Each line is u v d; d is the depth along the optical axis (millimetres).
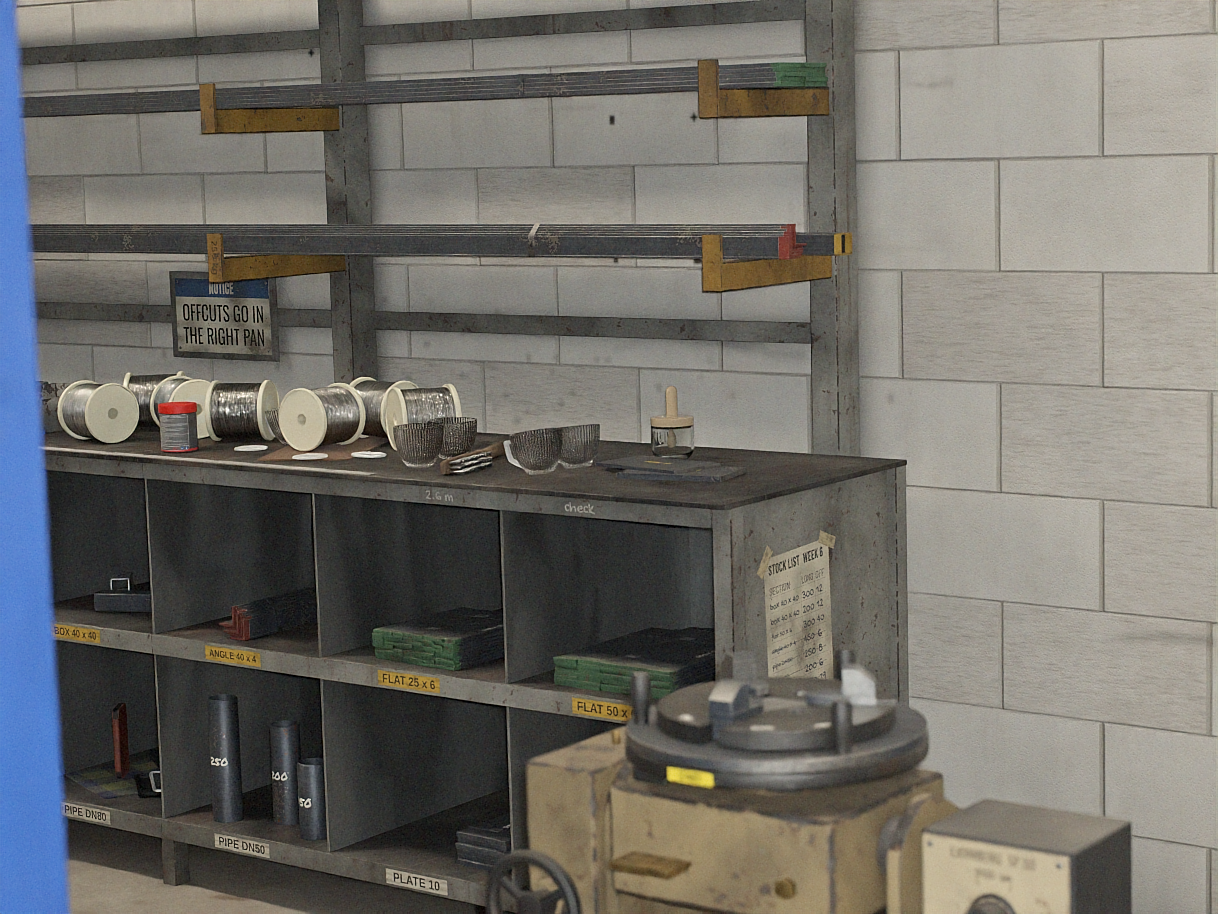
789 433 4749
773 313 4737
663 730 2384
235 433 5020
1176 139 4206
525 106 5034
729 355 4809
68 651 5311
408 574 4819
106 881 5007
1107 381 4337
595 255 4534
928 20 4460
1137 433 4316
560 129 4989
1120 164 4272
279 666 4690
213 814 4919
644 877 2400
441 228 4771
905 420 4592
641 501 4106
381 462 4652
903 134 4519
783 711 2379
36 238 5453
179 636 4867
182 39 5560
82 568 5330
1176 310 4244
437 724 4916
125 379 5246
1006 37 4373
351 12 5219
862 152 4575
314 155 5400
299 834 4806
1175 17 4181
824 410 4588
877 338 4606
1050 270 4377
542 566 4424
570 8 4936
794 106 4406
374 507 4727
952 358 4515
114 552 5402
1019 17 4353
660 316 4896
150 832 4968
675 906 2574
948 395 4532
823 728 2307
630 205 4908
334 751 4674
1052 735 4488
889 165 4544
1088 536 4396
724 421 4836
